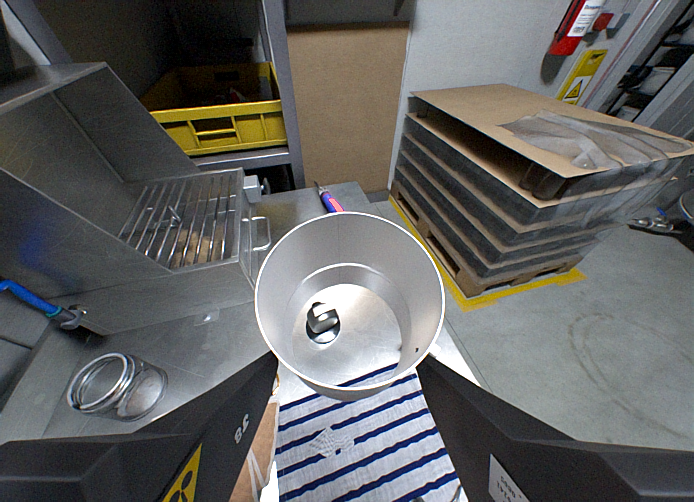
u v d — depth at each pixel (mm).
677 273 1534
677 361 1167
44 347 315
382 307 411
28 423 283
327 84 1432
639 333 1266
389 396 318
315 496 254
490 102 1404
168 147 467
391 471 267
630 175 1072
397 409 307
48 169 338
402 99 1644
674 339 1242
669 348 1210
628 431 983
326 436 286
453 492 255
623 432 981
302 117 1519
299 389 326
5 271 258
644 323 1304
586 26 1446
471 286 1367
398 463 271
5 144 291
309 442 286
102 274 295
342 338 374
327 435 287
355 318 397
